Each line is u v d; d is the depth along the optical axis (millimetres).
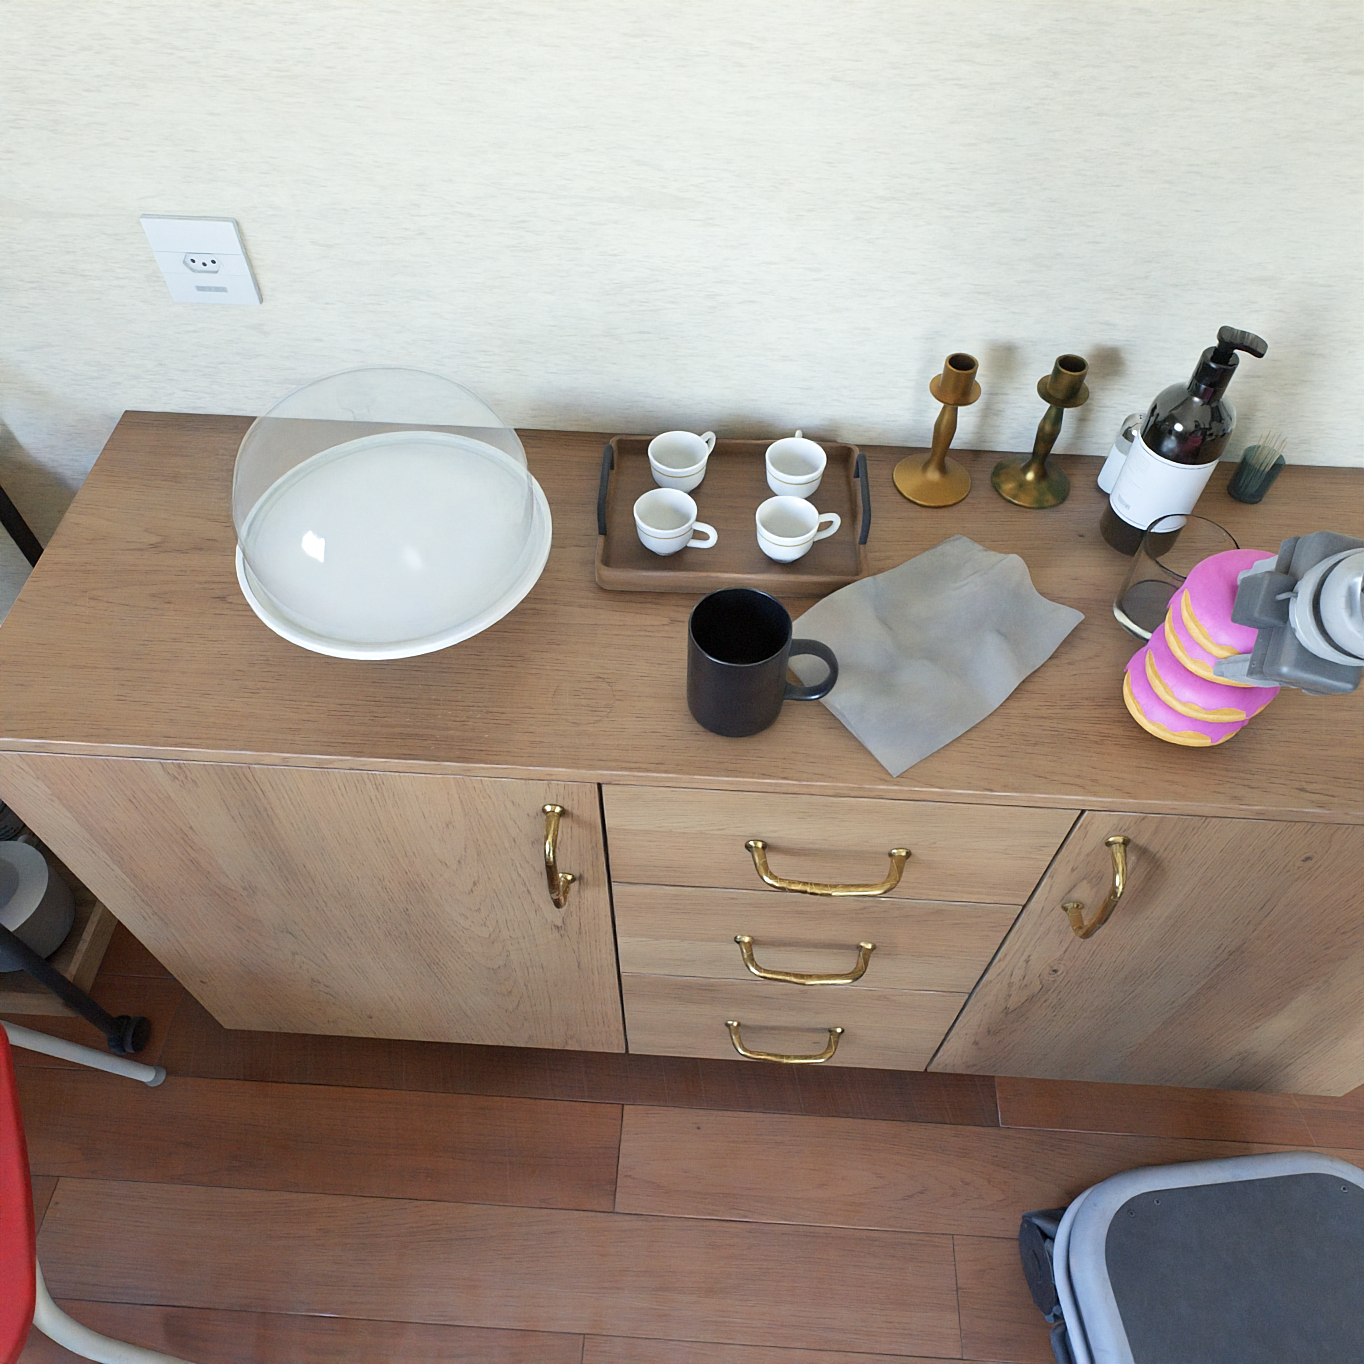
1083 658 949
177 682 922
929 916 1052
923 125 857
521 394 1093
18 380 1115
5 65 860
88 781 933
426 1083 1523
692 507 985
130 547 1016
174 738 887
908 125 858
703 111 858
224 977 1297
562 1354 1329
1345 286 947
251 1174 1449
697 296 991
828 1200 1437
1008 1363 1328
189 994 1596
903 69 824
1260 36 792
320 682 923
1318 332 985
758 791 886
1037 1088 1528
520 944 1165
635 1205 1431
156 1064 1535
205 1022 1572
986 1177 1457
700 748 887
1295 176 872
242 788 927
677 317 1010
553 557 1015
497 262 975
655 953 1164
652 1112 1503
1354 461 1101
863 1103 1513
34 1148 1465
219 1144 1471
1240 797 865
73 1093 1509
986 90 833
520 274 984
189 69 855
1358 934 1030
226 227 954
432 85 854
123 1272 1377
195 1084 1519
